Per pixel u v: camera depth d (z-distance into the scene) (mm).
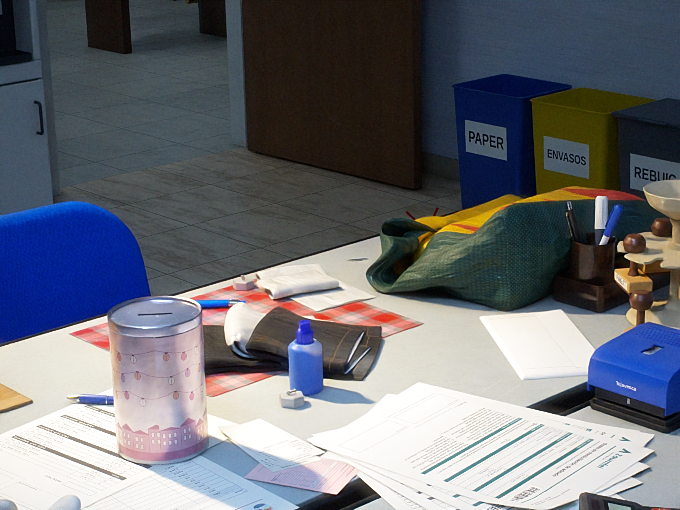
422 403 1780
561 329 1994
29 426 1750
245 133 6092
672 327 1981
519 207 2061
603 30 4954
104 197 5463
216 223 5127
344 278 2226
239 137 6146
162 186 5588
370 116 5518
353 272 2251
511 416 1740
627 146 4621
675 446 1665
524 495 1554
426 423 1726
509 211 2054
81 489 1595
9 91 4874
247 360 1898
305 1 5624
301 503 1560
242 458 1660
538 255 2071
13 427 1751
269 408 1786
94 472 1633
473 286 2086
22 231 2179
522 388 1826
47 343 2002
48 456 1673
